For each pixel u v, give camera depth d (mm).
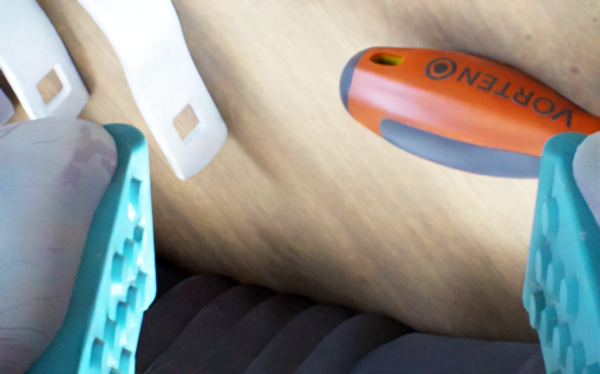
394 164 406
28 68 467
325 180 436
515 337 433
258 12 394
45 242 93
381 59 350
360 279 467
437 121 333
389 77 341
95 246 94
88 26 458
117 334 94
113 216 96
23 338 85
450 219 409
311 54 393
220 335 479
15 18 462
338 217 447
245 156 456
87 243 94
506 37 338
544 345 107
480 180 386
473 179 388
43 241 93
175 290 495
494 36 341
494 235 401
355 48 378
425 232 422
